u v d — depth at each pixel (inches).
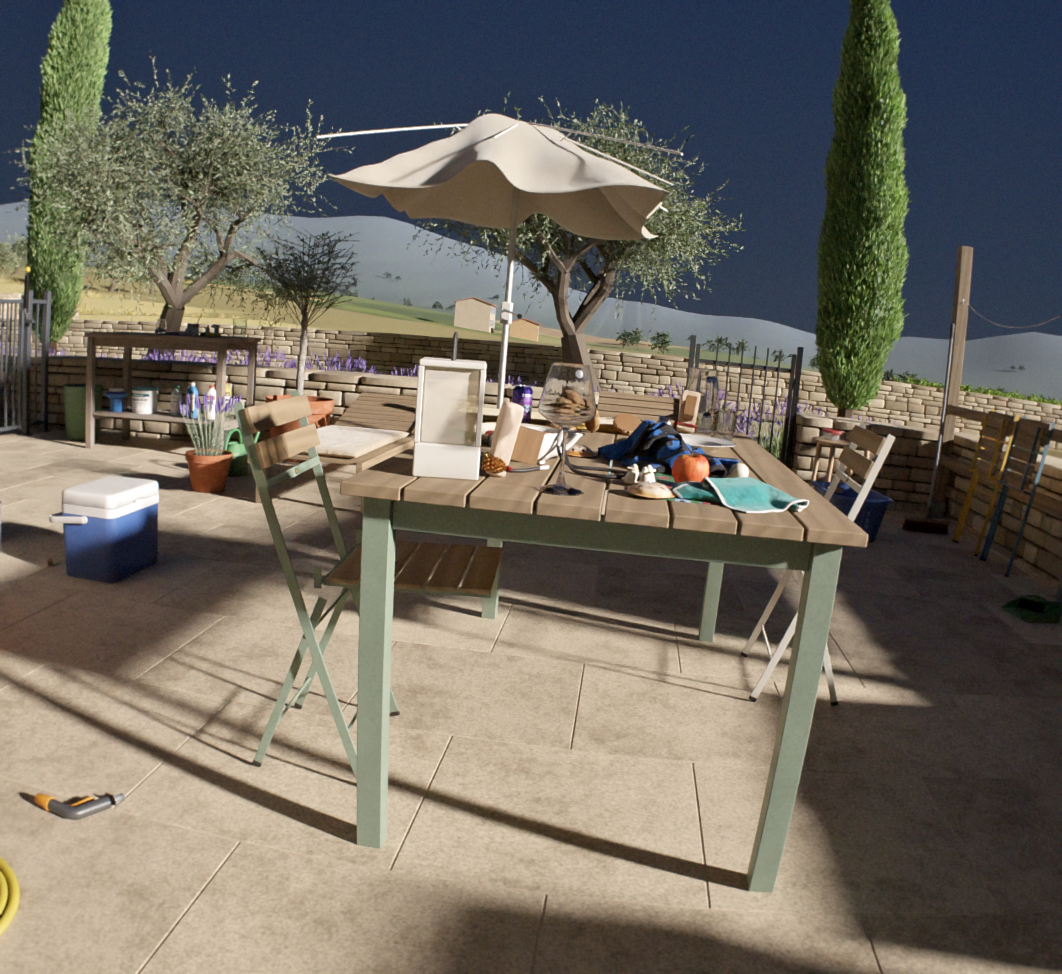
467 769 77.23
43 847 55.30
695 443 94.59
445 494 56.06
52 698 79.58
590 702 94.63
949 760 83.21
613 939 54.39
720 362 244.36
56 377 258.61
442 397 60.12
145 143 383.23
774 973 50.89
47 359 251.68
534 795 73.57
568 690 97.52
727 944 54.10
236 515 167.07
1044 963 49.52
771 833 59.45
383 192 200.77
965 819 70.92
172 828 61.42
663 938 54.68
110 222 381.21
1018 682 106.37
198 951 48.07
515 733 85.53
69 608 105.49
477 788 73.94
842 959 52.11
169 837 60.14
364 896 56.79
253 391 243.23
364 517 58.36
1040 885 59.38
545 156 175.24
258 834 62.67
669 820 70.72
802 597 57.40
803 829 69.75
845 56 467.18
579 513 55.36
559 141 182.23
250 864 58.59
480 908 56.89
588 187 163.19
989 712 96.08
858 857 65.21
